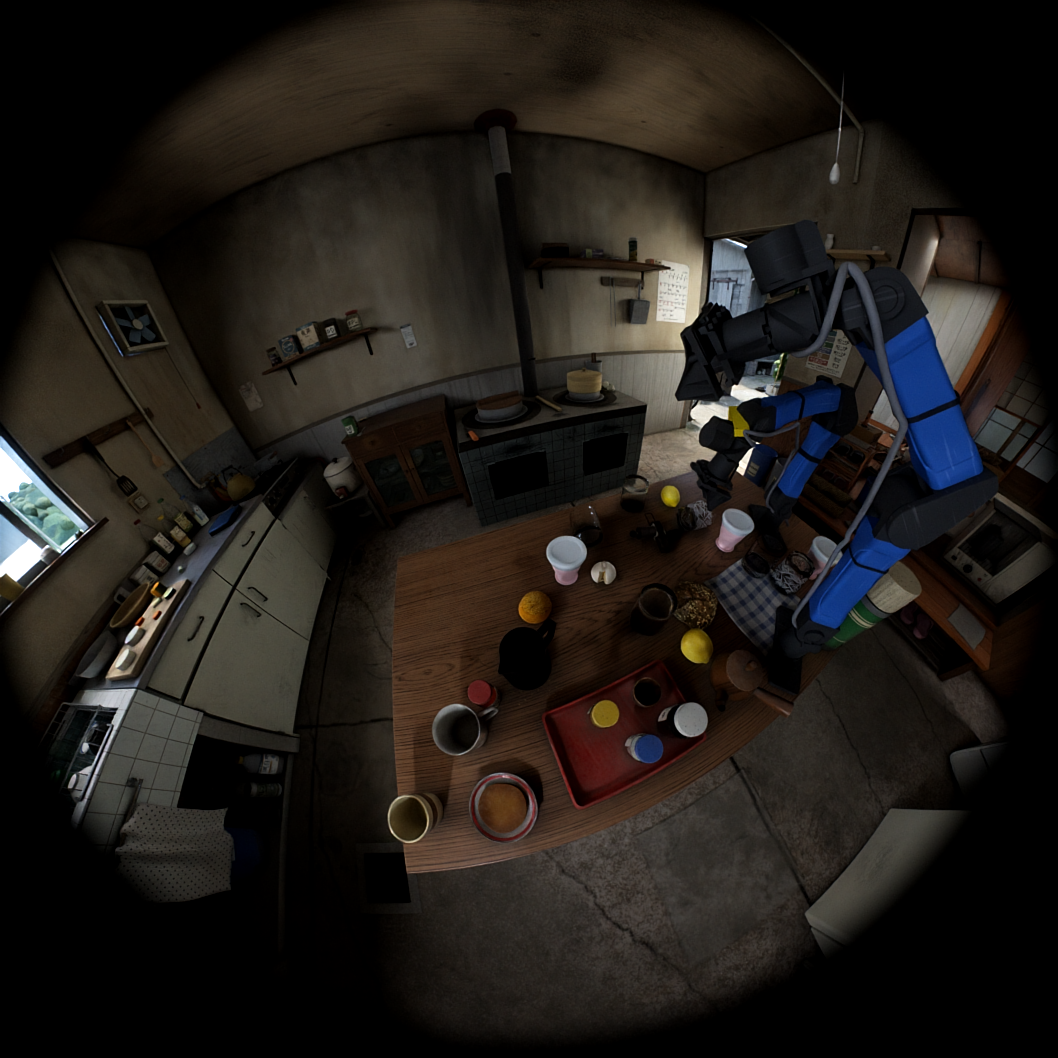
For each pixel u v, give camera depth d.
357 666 1.090
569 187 1.029
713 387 0.254
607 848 0.479
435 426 1.531
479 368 1.744
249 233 0.683
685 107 0.446
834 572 0.243
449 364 1.664
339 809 0.578
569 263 1.293
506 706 0.399
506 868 0.460
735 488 0.754
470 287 1.364
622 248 1.359
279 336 1.134
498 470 1.534
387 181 0.796
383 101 0.394
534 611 0.511
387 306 1.289
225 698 0.537
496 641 0.501
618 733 0.334
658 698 0.339
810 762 0.469
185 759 0.297
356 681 1.028
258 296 0.929
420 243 1.099
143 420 0.614
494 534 0.742
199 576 0.599
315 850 0.435
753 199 0.820
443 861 0.204
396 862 0.456
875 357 0.108
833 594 0.237
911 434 0.111
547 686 0.420
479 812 0.253
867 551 0.181
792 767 0.487
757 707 0.302
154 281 0.519
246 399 1.260
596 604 0.536
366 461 1.520
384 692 0.990
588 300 1.592
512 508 1.771
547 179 0.978
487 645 0.496
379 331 1.372
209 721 0.442
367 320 1.301
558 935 0.279
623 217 1.201
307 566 1.330
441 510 2.006
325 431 1.647
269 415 1.402
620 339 1.847
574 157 0.891
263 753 0.597
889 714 0.421
